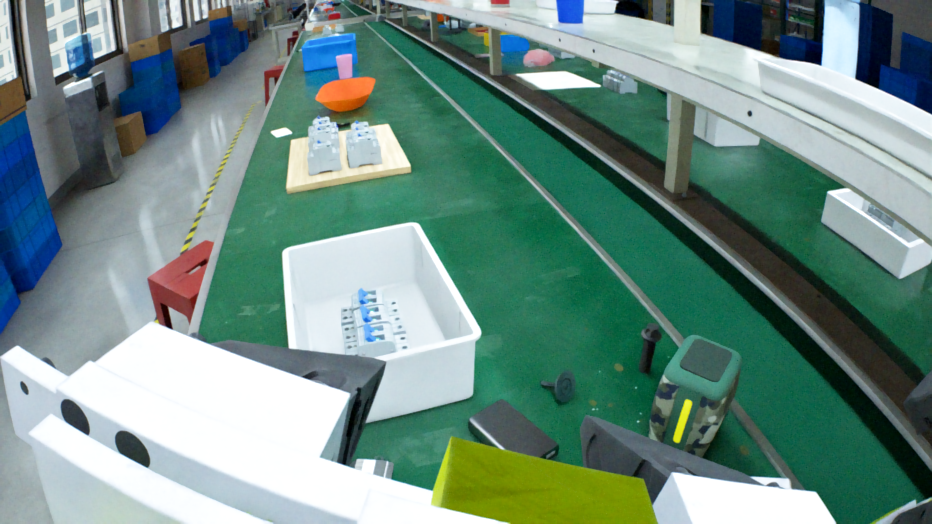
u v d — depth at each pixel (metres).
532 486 0.063
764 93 0.570
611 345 0.713
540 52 2.457
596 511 0.060
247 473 0.063
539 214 1.056
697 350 0.508
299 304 0.756
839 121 0.452
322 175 1.258
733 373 0.481
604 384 0.650
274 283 0.890
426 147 1.435
